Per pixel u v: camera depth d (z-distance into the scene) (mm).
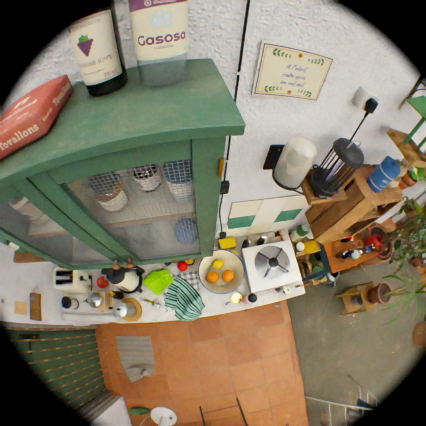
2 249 570
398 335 1627
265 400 1373
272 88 395
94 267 627
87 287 1028
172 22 152
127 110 207
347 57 305
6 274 566
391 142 622
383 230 1624
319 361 1574
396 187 713
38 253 429
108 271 915
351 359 1551
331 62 319
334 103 450
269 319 1815
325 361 1569
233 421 1237
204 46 286
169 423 1159
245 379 1498
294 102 447
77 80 268
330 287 1985
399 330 1661
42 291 845
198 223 440
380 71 322
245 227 1171
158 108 208
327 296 1935
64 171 209
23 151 174
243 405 1344
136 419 1139
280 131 545
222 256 1189
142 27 148
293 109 470
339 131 560
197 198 346
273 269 1152
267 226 1228
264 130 533
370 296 1428
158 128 189
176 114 202
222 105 216
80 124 195
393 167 550
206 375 1504
